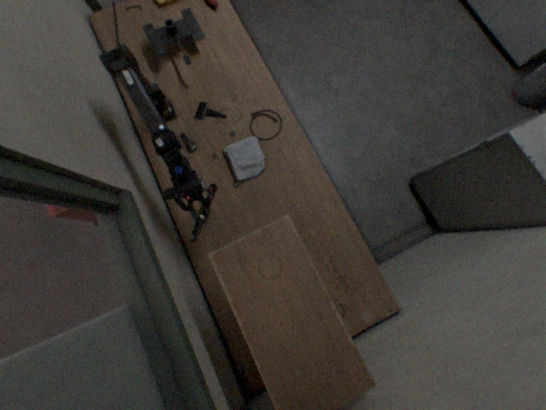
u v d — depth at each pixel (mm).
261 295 652
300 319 640
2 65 504
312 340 630
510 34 1891
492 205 1254
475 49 2036
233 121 1111
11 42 567
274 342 629
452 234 1545
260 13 2112
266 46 2047
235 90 1141
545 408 426
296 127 1104
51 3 895
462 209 1441
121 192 740
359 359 621
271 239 680
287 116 1115
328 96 1955
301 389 608
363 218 1764
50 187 497
